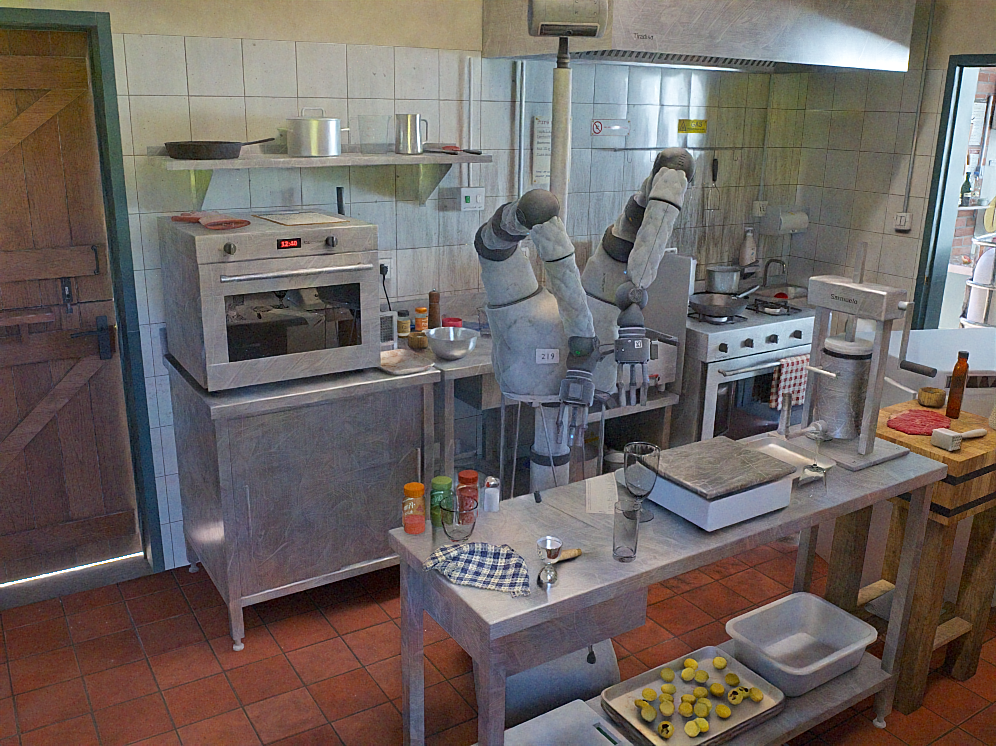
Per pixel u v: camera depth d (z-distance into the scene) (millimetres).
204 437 2879
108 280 3254
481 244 2388
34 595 3277
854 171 4572
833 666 2514
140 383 3240
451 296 3836
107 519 3461
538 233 2041
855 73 4482
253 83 3181
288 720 2643
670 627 3163
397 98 3496
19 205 3030
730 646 2714
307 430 2907
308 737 2573
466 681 2846
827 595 2899
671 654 3005
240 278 2628
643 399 2018
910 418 2716
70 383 3258
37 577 3403
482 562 1814
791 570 3569
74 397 3294
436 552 1829
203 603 3258
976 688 2834
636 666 2937
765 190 4768
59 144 3049
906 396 3050
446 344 3165
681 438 4002
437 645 3035
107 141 2976
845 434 2431
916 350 3201
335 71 3333
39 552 3350
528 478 4028
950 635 2742
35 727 2578
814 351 2507
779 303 4234
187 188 3152
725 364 3851
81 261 3170
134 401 3247
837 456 2401
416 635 2012
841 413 2417
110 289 3266
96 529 3448
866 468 2358
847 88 4534
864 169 4520
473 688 2812
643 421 4213
